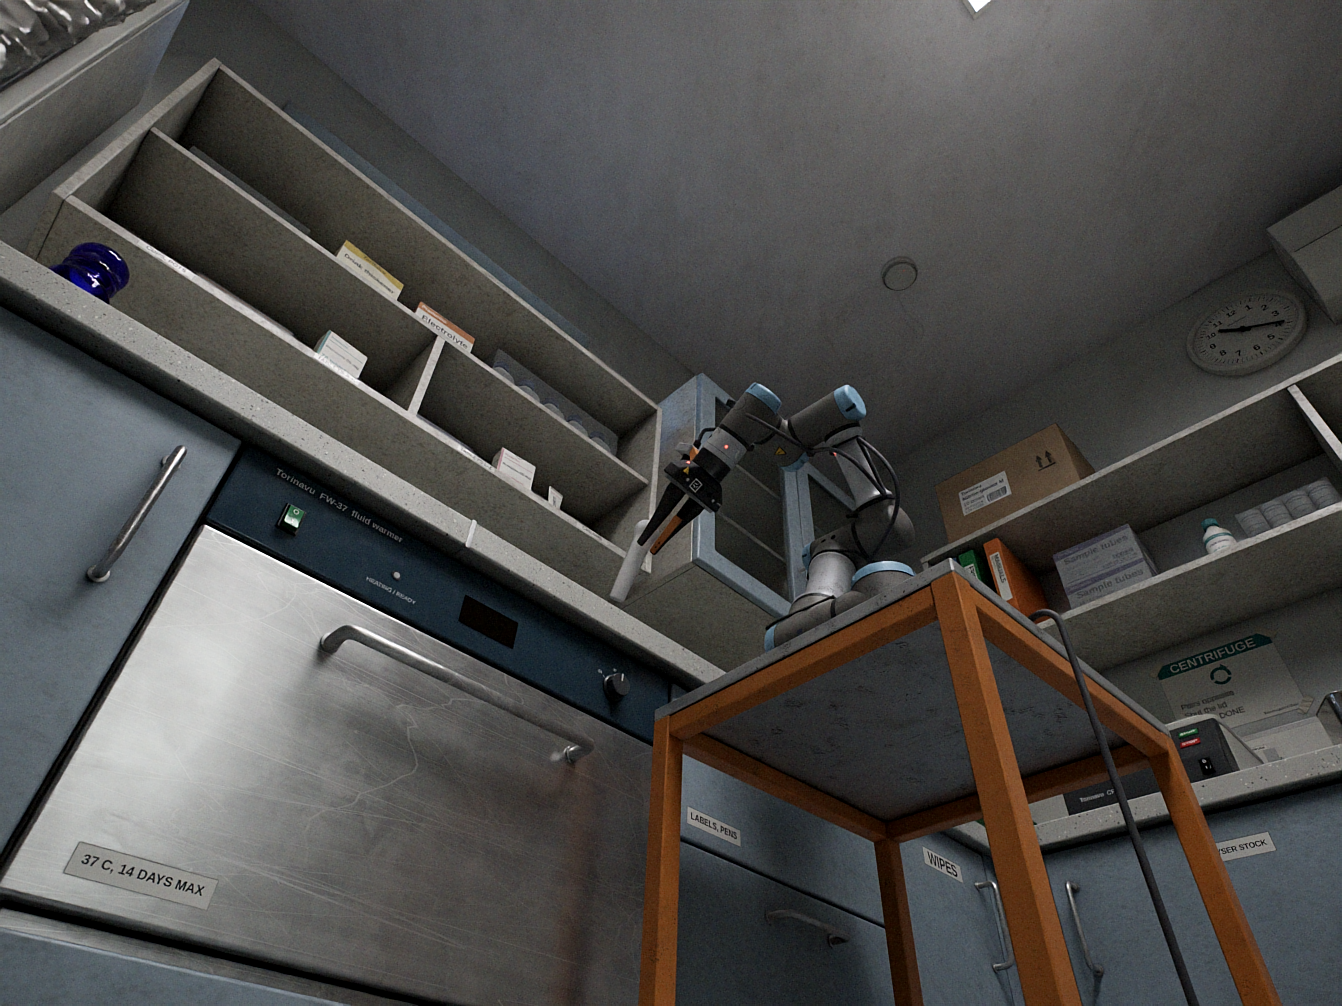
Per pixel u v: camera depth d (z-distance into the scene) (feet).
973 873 4.773
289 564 2.592
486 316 6.330
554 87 7.291
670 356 9.331
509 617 3.131
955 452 9.800
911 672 2.842
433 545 3.054
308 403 4.740
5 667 1.922
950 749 3.235
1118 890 4.524
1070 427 8.770
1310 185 7.660
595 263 8.559
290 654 2.437
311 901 2.160
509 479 5.191
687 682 3.689
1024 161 7.606
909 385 9.558
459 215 7.613
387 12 6.901
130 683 2.095
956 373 9.405
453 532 3.037
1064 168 7.638
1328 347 7.209
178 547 2.350
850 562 4.159
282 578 2.534
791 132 7.497
